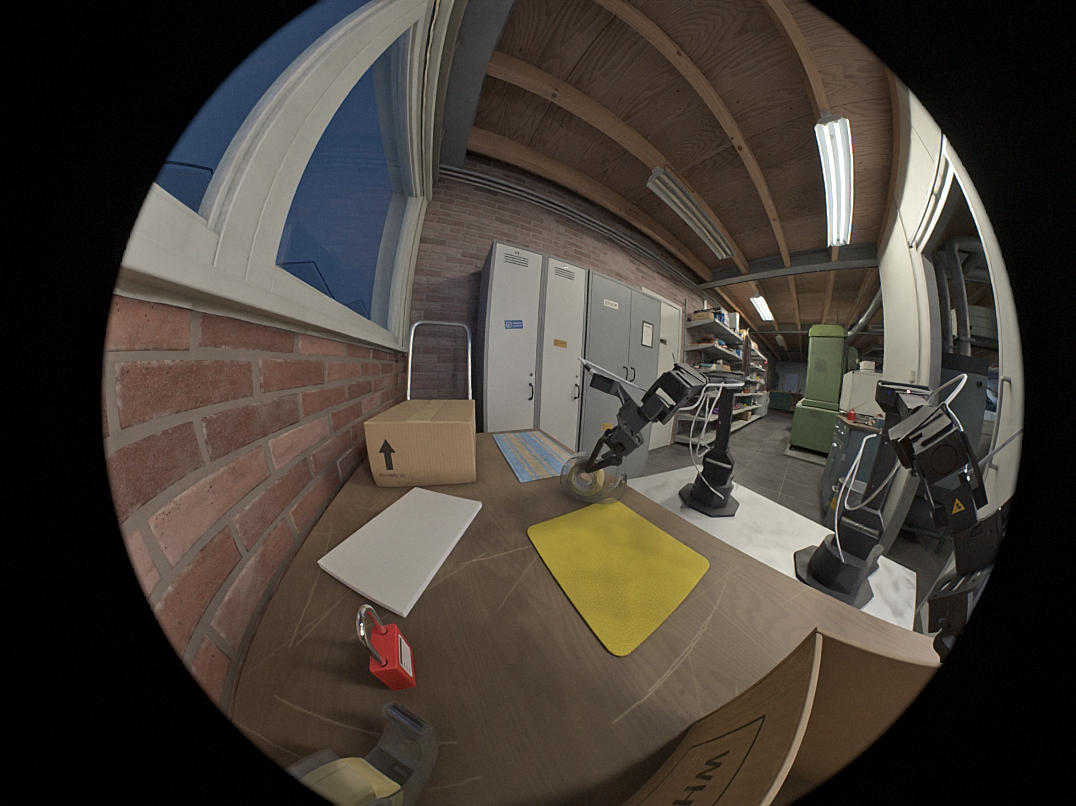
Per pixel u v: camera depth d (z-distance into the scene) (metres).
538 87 0.560
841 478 0.860
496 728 0.056
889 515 0.472
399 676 0.065
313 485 0.259
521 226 1.466
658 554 0.238
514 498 0.370
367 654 0.078
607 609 0.165
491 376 1.126
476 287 1.393
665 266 2.393
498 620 0.148
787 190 0.918
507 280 1.083
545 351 1.273
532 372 1.249
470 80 0.457
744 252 2.025
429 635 0.117
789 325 4.002
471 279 1.363
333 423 0.360
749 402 4.517
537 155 1.155
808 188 0.780
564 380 1.373
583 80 0.574
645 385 1.816
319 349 0.300
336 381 0.381
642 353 1.739
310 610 0.085
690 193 1.289
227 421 0.092
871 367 1.334
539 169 1.212
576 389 1.432
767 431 3.852
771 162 0.758
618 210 1.650
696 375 0.345
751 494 0.594
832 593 0.164
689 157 1.017
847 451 0.886
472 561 0.218
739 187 1.129
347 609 0.108
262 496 0.131
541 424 1.331
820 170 0.569
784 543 0.345
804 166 0.628
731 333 2.957
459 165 1.073
